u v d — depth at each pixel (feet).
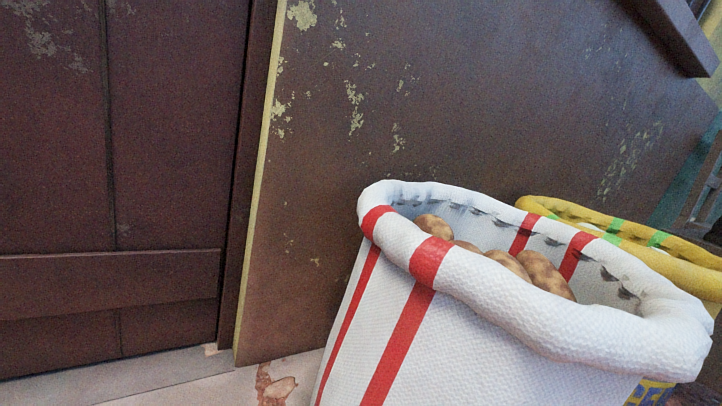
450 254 0.784
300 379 1.889
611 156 3.120
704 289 1.361
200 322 1.857
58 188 1.244
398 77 1.526
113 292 1.499
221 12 1.252
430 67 1.592
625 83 2.613
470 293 0.748
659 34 2.491
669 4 2.151
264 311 1.763
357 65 1.395
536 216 1.612
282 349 1.977
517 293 0.684
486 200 1.746
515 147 2.252
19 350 1.437
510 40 1.772
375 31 1.369
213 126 1.421
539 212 1.841
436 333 0.877
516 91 1.987
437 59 1.592
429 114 1.724
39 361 1.502
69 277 1.377
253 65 1.329
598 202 3.472
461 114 1.840
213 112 1.396
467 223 1.815
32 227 1.259
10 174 1.156
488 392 0.800
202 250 1.635
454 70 1.674
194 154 1.434
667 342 0.656
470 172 2.127
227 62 1.338
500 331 0.773
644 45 2.487
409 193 1.570
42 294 1.354
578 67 2.190
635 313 1.042
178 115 1.335
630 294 1.101
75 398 1.480
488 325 0.794
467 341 0.828
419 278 0.824
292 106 1.334
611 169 3.252
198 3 1.204
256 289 1.670
